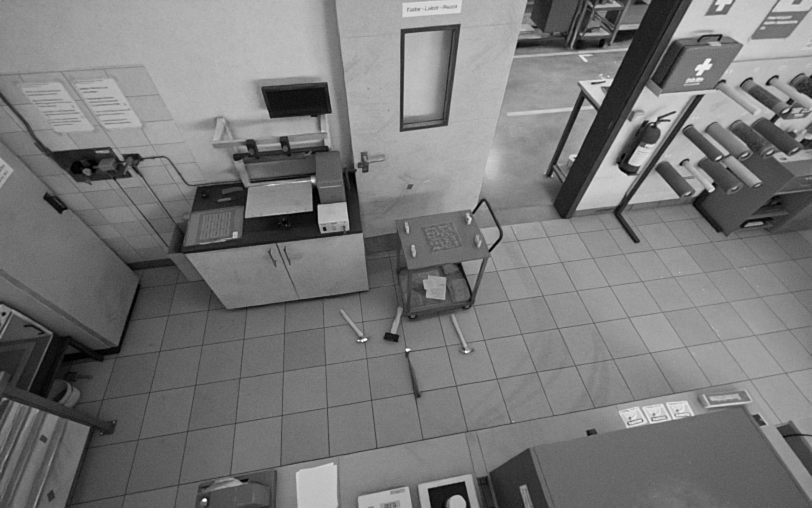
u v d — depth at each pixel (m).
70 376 2.557
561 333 2.812
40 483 1.806
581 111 4.697
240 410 2.440
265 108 2.185
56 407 1.977
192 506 2.118
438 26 1.850
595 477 0.990
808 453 1.531
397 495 1.396
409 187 2.683
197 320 2.835
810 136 3.010
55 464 1.926
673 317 2.910
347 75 1.938
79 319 2.274
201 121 2.182
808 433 1.548
